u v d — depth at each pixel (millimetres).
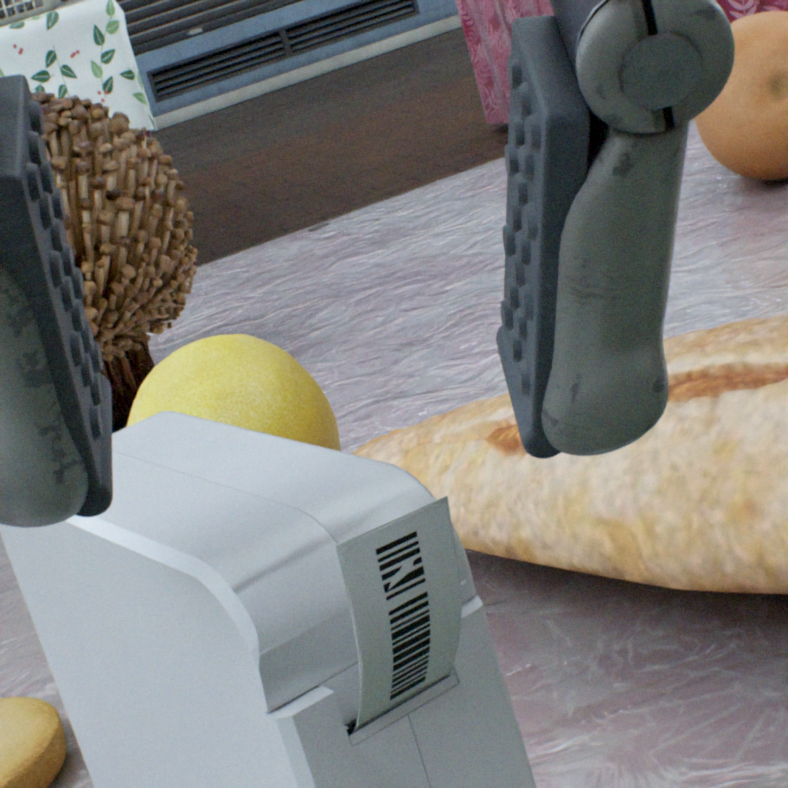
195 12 10227
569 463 368
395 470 177
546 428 153
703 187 764
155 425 221
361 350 676
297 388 468
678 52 127
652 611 385
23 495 149
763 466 334
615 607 393
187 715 187
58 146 640
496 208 858
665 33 127
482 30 6090
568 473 367
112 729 216
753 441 339
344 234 913
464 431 411
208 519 179
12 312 136
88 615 205
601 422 152
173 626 180
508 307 158
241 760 178
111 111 4087
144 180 640
